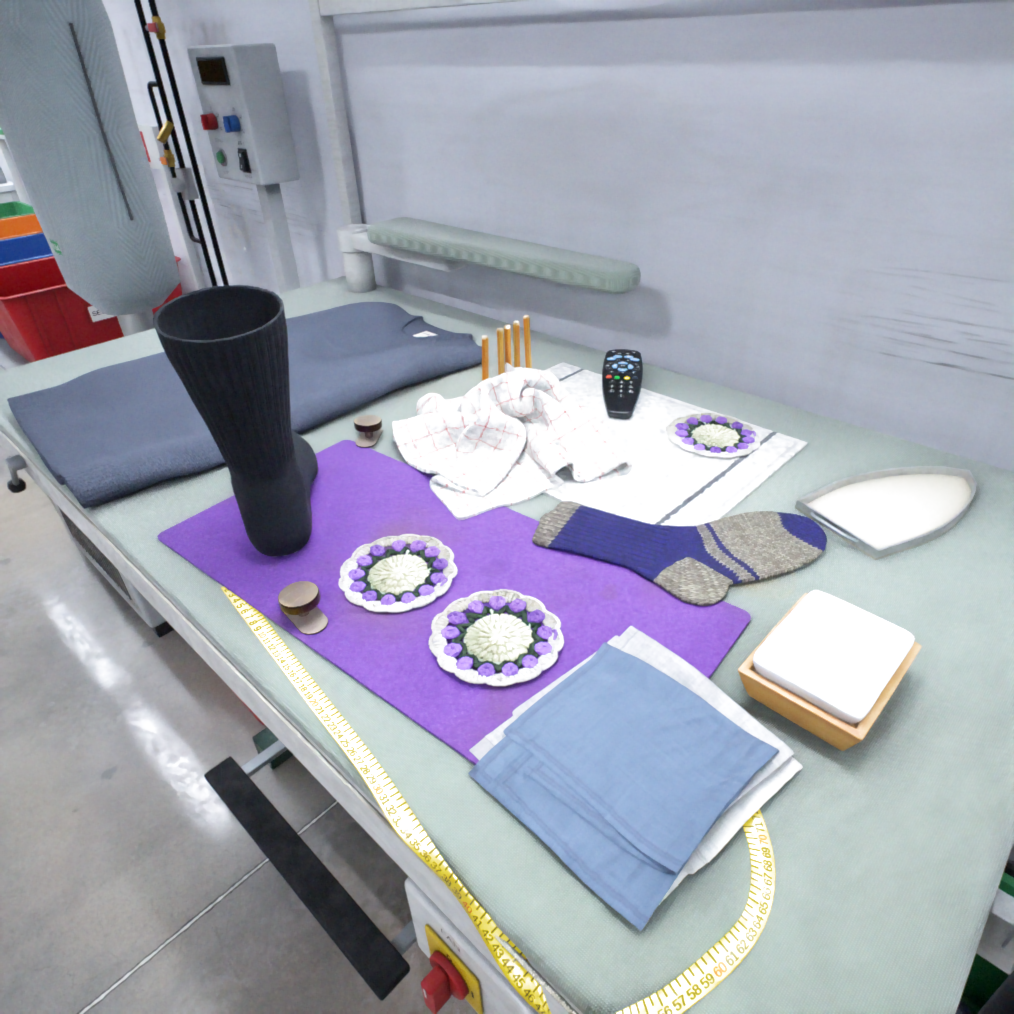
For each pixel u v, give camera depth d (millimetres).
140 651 1726
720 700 533
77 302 2065
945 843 457
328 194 1630
